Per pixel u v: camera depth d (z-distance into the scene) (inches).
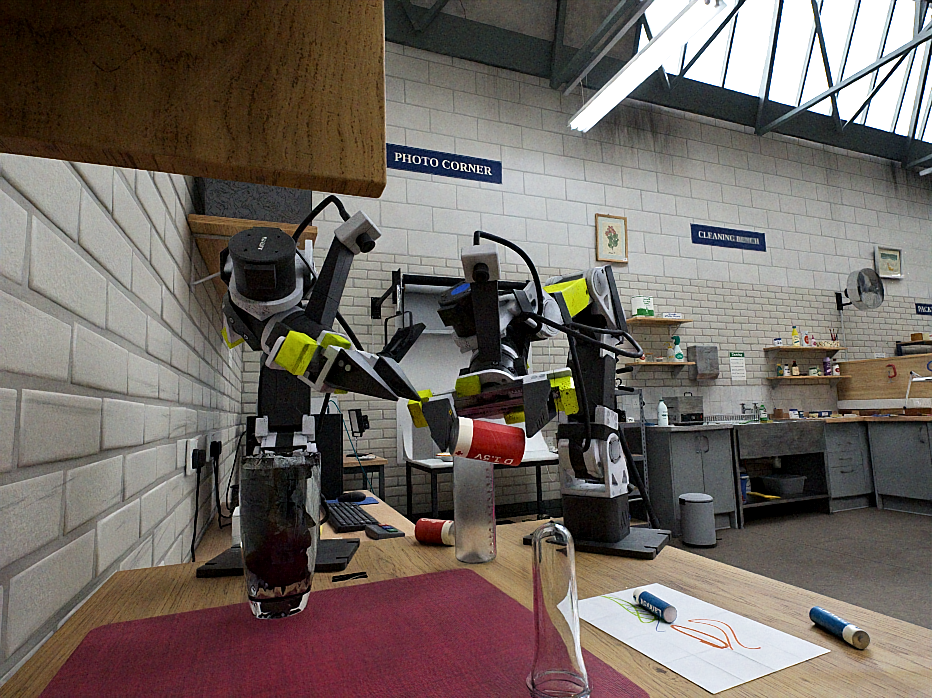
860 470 201.78
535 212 188.07
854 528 171.18
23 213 16.64
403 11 170.73
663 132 215.74
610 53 201.35
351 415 145.73
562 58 193.52
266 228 18.96
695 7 125.36
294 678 14.59
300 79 9.36
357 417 141.27
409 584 22.29
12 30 7.83
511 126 188.62
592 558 25.60
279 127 9.13
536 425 17.20
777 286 230.20
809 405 228.20
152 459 35.08
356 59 9.80
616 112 207.46
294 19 9.45
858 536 161.05
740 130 233.10
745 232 226.37
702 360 201.79
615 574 23.04
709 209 220.25
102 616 19.99
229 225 49.24
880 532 165.01
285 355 16.41
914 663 14.51
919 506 189.23
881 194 266.36
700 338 209.99
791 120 238.77
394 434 159.81
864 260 254.90
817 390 231.20
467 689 13.72
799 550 148.00
